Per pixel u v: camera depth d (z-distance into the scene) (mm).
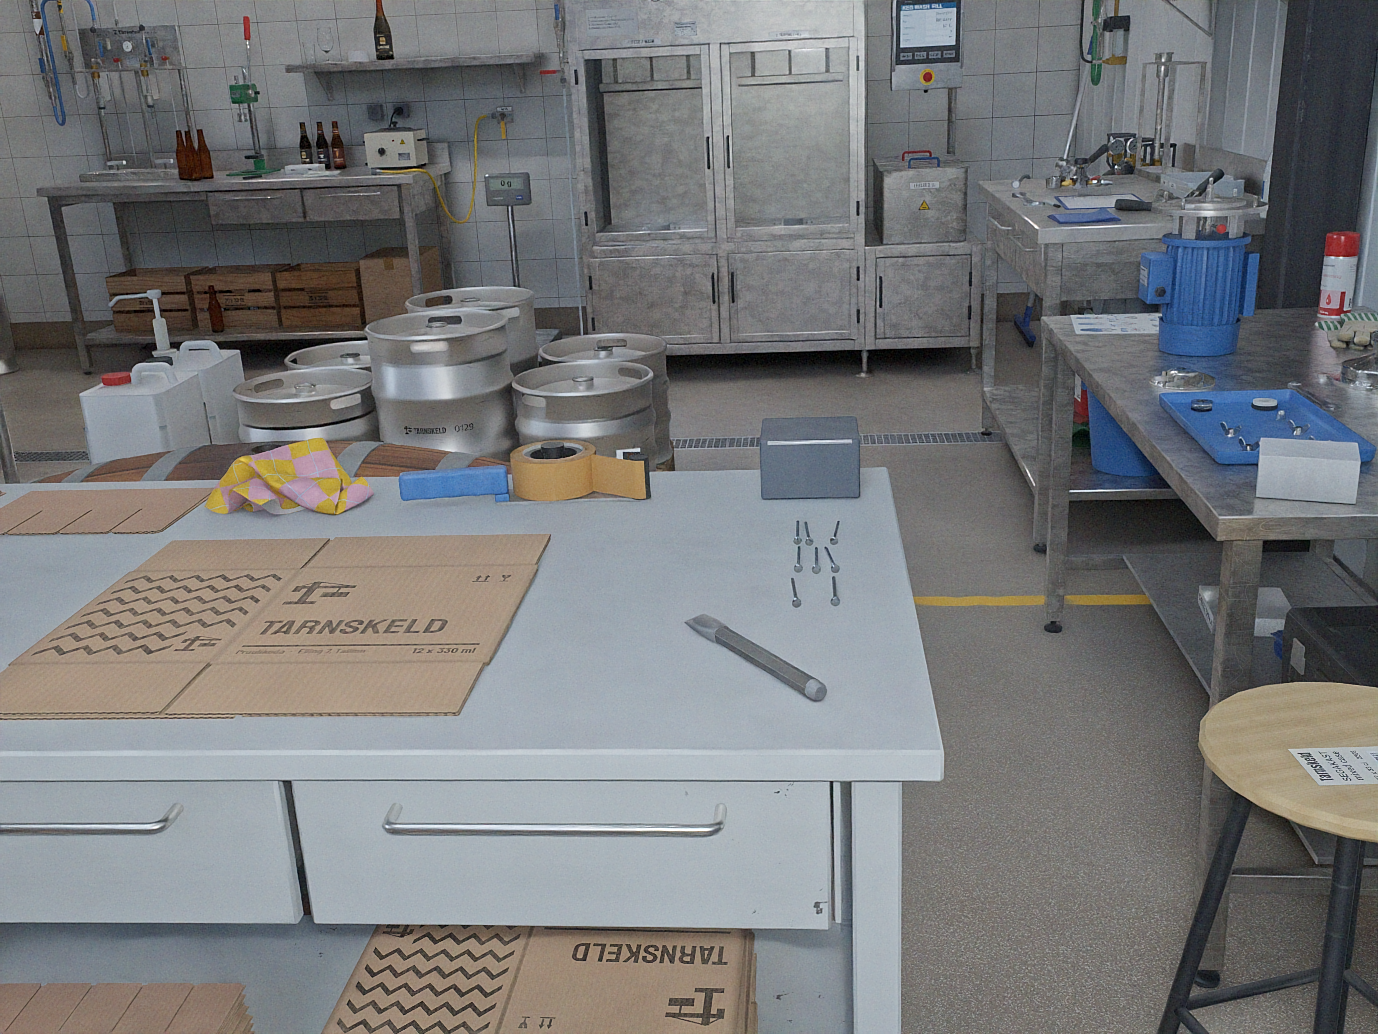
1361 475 1899
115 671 1233
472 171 6845
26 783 1147
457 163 6838
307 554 1507
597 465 1665
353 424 3855
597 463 1664
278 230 7030
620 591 1376
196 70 6801
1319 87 3084
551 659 1227
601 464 1661
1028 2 6369
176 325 6703
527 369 4209
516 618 1322
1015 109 6527
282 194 6279
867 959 1138
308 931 1970
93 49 6590
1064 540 3181
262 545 1543
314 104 6804
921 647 1218
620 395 3713
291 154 6868
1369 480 1877
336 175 6315
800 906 1122
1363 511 1760
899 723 1081
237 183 6254
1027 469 3908
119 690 1194
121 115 6907
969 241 5701
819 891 1115
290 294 6603
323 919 1167
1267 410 2225
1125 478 3786
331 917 1166
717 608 1322
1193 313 2613
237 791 1132
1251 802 1542
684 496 1662
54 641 1306
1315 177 3146
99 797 1145
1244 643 1852
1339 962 1411
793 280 5760
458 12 6601
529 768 1071
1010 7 6382
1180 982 1652
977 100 6528
